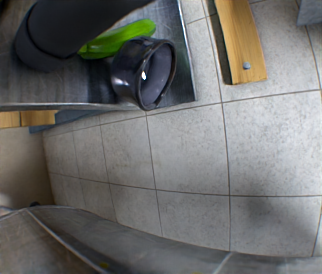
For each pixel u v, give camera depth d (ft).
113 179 1.867
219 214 1.241
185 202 1.398
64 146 2.447
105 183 1.959
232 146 1.147
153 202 1.587
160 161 1.492
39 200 2.806
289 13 0.807
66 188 2.598
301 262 0.361
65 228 0.642
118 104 0.996
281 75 0.915
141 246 0.555
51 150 2.769
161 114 1.435
